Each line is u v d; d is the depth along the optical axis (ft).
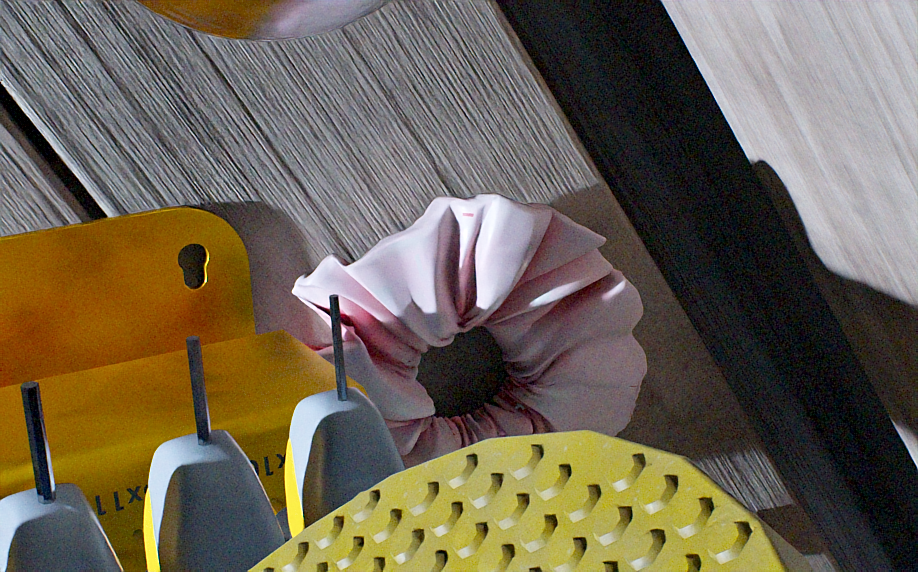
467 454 0.506
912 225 1.510
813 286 2.678
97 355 1.556
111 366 1.473
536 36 2.728
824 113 1.504
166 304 1.565
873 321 1.761
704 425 1.856
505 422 1.677
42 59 1.457
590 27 2.534
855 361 2.758
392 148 1.608
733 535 0.410
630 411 1.721
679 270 2.966
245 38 1.164
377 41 1.567
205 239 1.558
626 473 0.449
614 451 0.462
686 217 2.721
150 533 1.094
